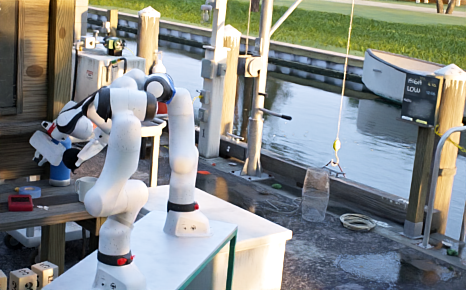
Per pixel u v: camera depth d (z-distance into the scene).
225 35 7.926
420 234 5.857
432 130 5.661
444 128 5.955
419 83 5.644
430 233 5.933
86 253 4.987
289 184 6.996
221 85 7.506
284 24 25.223
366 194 6.324
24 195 3.301
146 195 2.775
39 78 3.581
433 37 25.377
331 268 5.085
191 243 3.304
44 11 3.523
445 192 6.073
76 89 8.089
